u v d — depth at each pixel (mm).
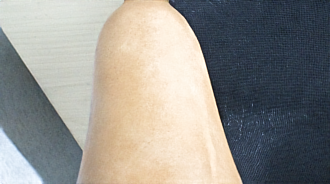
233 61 275
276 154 322
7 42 417
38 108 450
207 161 135
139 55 145
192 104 142
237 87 288
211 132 143
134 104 140
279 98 288
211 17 257
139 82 142
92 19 274
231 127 313
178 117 138
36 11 277
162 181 129
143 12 152
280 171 330
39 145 448
